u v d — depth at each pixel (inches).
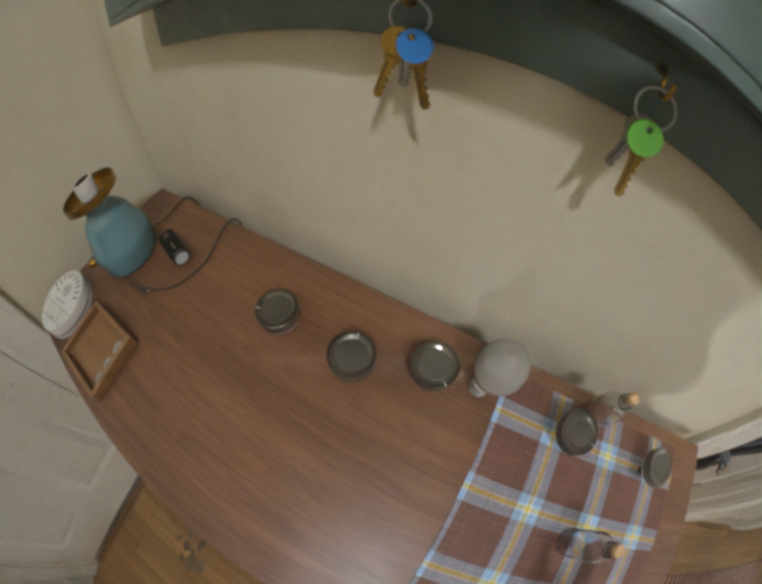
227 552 9.16
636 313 9.87
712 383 9.03
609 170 6.90
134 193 21.30
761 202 3.38
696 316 7.87
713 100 3.05
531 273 11.75
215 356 14.20
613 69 4.47
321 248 18.59
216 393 13.19
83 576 16.87
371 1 5.92
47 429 16.74
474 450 12.38
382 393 13.75
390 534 10.32
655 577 6.89
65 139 12.39
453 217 11.74
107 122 15.28
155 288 16.01
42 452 15.67
